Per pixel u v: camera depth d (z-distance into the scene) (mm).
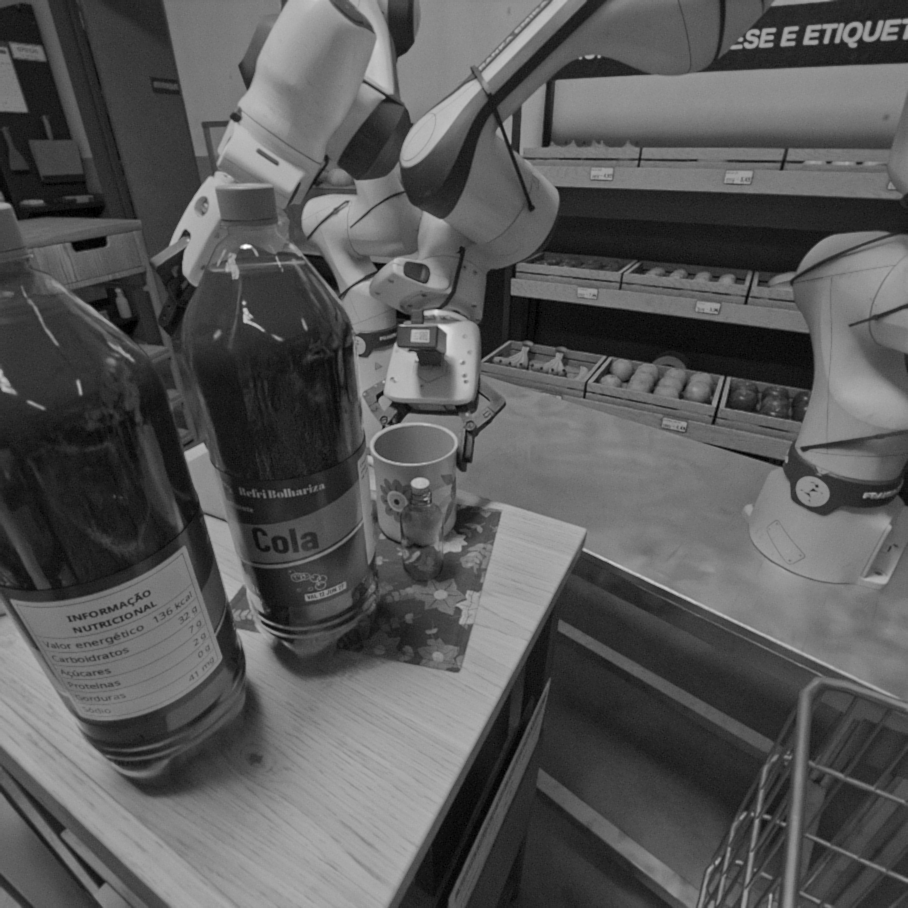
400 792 334
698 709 1159
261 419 295
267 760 351
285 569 351
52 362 212
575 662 1432
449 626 450
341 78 470
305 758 352
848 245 559
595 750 1220
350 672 411
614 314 2072
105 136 3163
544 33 428
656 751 1217
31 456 209
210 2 2318
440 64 1972
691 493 811
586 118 1820
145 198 3443
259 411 292
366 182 935
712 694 1344
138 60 3217
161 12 3286
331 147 580
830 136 1535
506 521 578
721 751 1215
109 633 260
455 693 395
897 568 664
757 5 421
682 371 1689
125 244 2003
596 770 1180
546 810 1108
